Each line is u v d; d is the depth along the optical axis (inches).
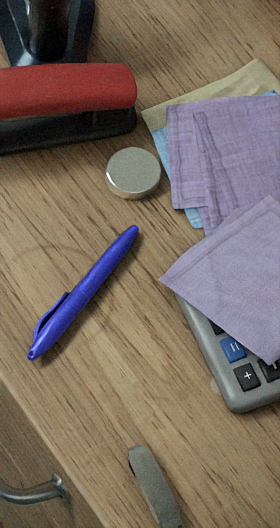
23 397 37.73
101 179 41.14
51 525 44.85
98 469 36.93
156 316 39.17
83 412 37.66
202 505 36.66
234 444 37.53
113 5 44.21
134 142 41.83
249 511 36.67
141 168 40.95
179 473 37.04
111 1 44.28
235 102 41.91
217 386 38.30
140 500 36.61
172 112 41.88
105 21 43.89
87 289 38.86
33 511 46.05
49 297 39.21
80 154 41.50
